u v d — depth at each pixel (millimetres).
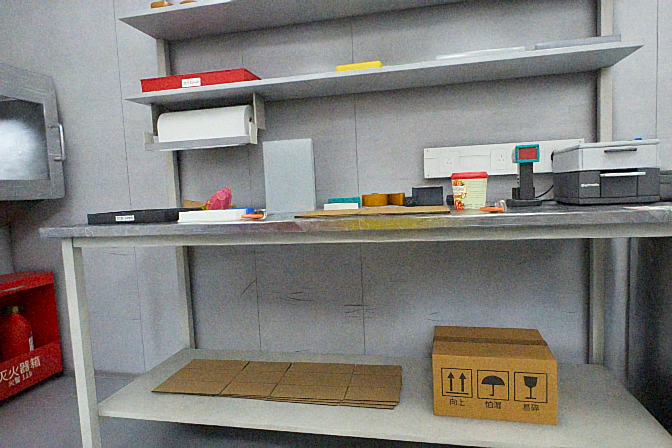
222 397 1549
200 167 2049
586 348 1756
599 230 1070
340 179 1909
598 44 1378
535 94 1708
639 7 1604
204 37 1984
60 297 2295
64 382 2214
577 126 1687
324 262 1961
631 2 1608
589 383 1525
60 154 2117
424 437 1254
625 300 1708
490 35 1723
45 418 1852
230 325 2093
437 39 1768
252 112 1827
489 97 1746
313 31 1874
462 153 1726
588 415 1320
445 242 1837
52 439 1685
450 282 1848
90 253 2228
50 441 1672
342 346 1980
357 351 1967
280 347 2047
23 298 2312
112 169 2153
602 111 1615
